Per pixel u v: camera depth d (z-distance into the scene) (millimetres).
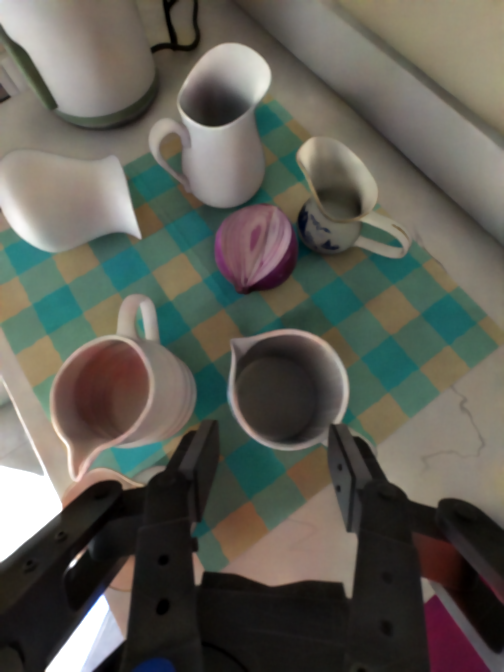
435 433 233
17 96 342
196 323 260
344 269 273
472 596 73
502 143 237
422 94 261
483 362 248
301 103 332
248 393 237
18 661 52
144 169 308
